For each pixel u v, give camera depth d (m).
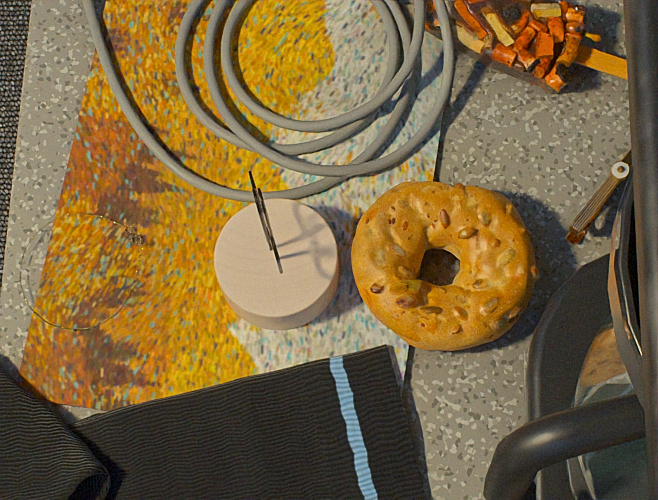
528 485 0.538
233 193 0.717
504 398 0.683
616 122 0.727
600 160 0.721
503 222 0.682
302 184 0.722
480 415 0.680
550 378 0.642
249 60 0.748
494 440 0.676
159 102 0.743
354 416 0.676
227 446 0.677
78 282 0.712
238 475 0.673
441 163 0.725
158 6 0.762
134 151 0.734
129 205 0.724
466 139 0.729
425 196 0.685
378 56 0.744
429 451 0.676
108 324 0.704
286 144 0.725
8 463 0.664
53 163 0.739
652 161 0.373
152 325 0.702
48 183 0.735
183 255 0.713
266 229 0.646
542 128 0.729
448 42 0.722
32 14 0.770
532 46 0.723
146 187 0.727
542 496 0.624
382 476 0.668
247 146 0.726
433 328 0.669
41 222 0.728
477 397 0.684
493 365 0.688
